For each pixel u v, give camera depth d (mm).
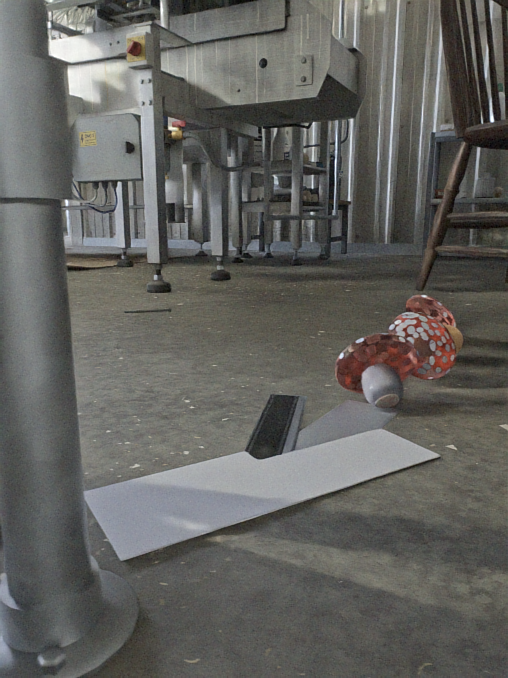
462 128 1425
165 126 1627
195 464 475
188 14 1600
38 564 261
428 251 1544
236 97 1598
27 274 232
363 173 3091
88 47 1778
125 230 2310
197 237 2953
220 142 1757
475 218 1422
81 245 4098
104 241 3998
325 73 1471
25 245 230
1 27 210
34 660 260
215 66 1608
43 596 265
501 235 2841
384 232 3105
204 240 2957
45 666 252
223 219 1818
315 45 1468
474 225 1586
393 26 2868
